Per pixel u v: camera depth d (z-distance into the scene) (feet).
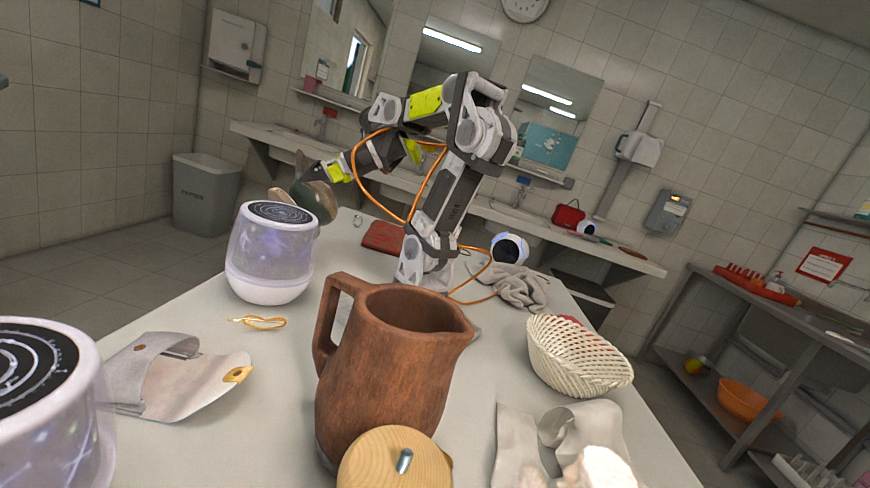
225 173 7.739
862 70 7.323
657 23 7.234
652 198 8.333
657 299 9.125
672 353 9.167
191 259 7.031
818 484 5.485
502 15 7.319
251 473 1.038
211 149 8.470
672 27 7.243
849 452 6.111
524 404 1.745
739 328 7.210
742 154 7.937
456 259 3.466
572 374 1.779
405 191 7.162
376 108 2.099
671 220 8.076
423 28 7.461
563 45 7.436
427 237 1.805
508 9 7.225
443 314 1.189
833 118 7.625
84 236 6.541
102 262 6.066
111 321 4.965
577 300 7.725
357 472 0.731
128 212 7.293
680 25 7.226
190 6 7.137
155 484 0.936
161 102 7.204
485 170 1.600
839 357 5.769
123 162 6.818
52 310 4.812
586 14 7.243
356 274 2.453
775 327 6.504
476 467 1.313
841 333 6.560
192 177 7.585
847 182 7.704
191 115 8.084
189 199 7.764
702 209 8.357
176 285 6.143
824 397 6.860
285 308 1.827
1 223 5.234
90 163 6.211
